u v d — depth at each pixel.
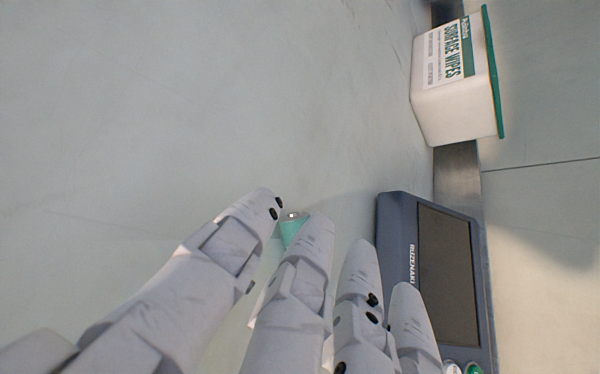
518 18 0.502
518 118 0.418
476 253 0.233
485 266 0.338
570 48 0.424
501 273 0.341
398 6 0.370
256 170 0.121
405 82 0.355
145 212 0.082
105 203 0.074
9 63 0.062
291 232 0.120
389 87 0.296
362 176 0.212
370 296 0.079
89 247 0.070
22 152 0.062
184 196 0.092
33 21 0.066
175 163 0.091
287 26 0.153
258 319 0.056
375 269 0.093
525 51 0.463
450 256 0.218
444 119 0.365
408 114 0.349
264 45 0.135
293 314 0.054
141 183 0.082
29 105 0.064
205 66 0.105
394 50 0.329
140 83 0.085
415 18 0.459
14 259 0.059
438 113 0.360
